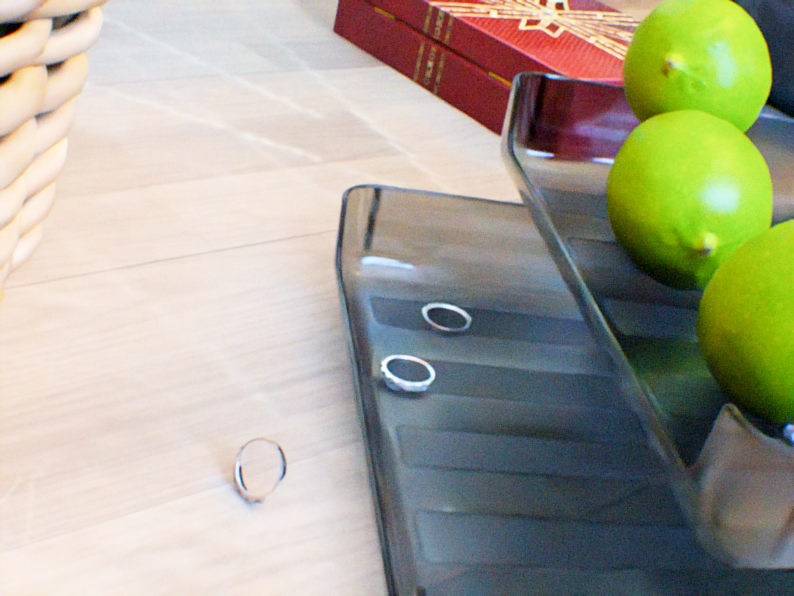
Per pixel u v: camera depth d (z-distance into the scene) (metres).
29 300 0.408
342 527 0.332
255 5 0.841
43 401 0.356
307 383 0.397
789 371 0.278
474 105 0.691
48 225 0.463
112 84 0.629
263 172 0.557
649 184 0.349
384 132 0.642
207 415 0.368
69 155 0.530
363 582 0.313
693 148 0.348
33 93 0.330
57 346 0.386
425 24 0.720
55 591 0.284
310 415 0.380
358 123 0.647
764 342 0.281
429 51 0.721
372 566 0.319
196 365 0.393
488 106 0.680
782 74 0.799
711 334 0.298
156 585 0.295
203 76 0.670
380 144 0.624
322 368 0.408
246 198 0.525
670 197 0.345
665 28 0.391
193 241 0.476
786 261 0.279
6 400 0.352
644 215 0.351
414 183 0.582
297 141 0.603
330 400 0.391
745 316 0.284
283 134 0.608
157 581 0.296
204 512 0.325
